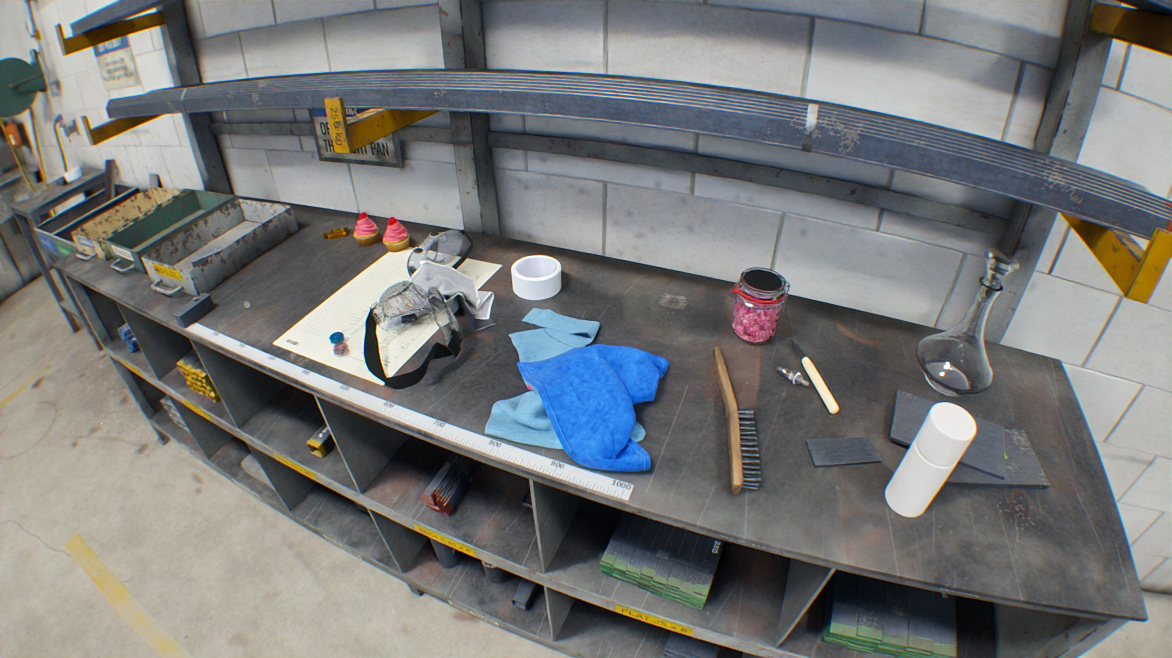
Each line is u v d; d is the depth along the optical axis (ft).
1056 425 2.416
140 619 4.090
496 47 3.672
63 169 8.180
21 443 5.815
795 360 2.979
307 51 4.307
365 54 4.109
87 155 7.320
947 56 2.541
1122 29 1.561
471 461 3.735
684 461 2.427
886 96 2.839
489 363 3.013
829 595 2.880
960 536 1.964
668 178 3.767
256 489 5.065
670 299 3.497
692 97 2.322
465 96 2.725
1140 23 1.415
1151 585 3.686
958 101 2.652
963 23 2.392
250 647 4.070
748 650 2.783
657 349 3.088
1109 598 1.557
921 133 1.988
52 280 7.527
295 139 4.996
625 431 2.442
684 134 3.531
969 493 2.141
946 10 2.397
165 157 6.206
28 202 6.398
